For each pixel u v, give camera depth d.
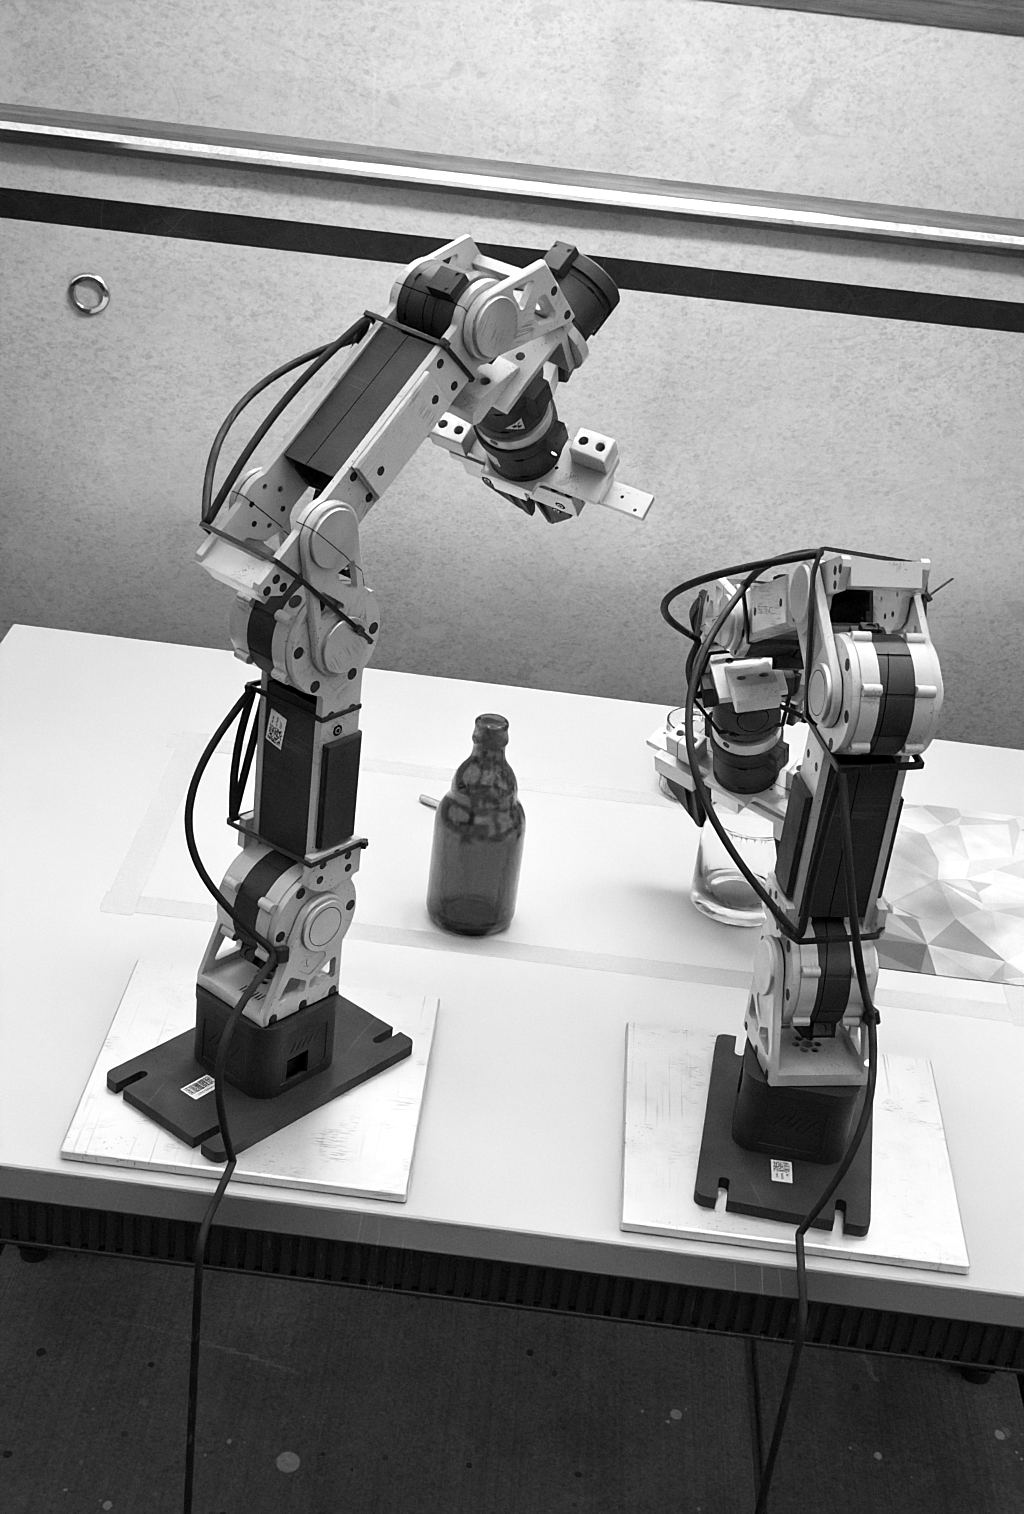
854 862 1.486
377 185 2.126
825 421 2.252
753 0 2.036
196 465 2.308
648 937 1.843
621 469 2.289
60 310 2.220
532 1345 2.617
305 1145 1.524
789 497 2.300
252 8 2.060
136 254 2.185
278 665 1.399
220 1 2.058
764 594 1.556
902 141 2.103
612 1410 2.534
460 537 2.343
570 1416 2.518
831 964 1.497
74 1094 1.564
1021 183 2.122
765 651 1.635
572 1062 1.667
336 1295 2.659
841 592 1.557
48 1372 2.491
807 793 1.459
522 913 1.856
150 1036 1.620
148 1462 2.386
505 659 2.438
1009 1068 1.724
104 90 2.104
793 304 2.187
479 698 2.228
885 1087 1.664
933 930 1.902
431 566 2.367
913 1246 1.496
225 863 1.877
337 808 1.479
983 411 2.243
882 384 2.229
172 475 2.316
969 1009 1.795
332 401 1.389
